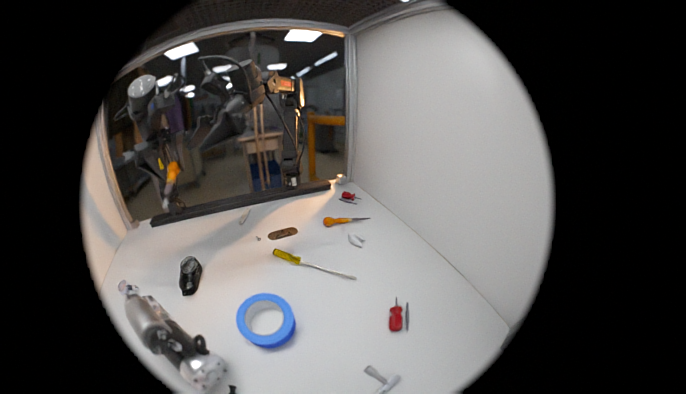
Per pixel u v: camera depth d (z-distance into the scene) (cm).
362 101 63.8
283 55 353.8
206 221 59.8
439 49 24.3
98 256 23.3
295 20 39.7
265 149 150.6
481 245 29.3
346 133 75.6
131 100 13.3
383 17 30.0
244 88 29.3
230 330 26.7
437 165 40.3
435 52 26.0
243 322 26.0
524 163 15.5
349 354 23.7
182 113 191.2
